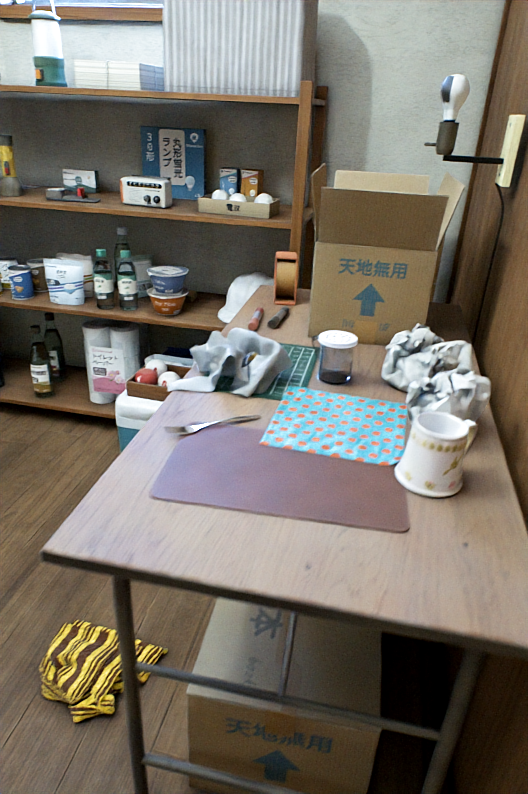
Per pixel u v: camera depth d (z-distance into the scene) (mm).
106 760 1244
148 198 2037
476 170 2071
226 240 2403
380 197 1217
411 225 1255
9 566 1742
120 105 2253
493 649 643
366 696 1070
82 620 1575
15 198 2118
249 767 1128
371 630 1206
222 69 1807
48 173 2440
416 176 1623
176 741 1287
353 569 724
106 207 2025
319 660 1134
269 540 766
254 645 1161
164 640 1527
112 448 2355
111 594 1661
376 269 1337
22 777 1205
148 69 1900
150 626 1566
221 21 1752
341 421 1063
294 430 1024
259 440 988
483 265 1664
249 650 1150
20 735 1284
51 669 1430
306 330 1494
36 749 1258
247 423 1045
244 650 1149
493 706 976
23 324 2811
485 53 1924
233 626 1202
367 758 1048
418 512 833
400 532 789
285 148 2192
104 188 2417
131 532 768
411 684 1440
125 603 880
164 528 778
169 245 2467
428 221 1240
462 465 949
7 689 1382
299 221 1881
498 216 1541
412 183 1624
